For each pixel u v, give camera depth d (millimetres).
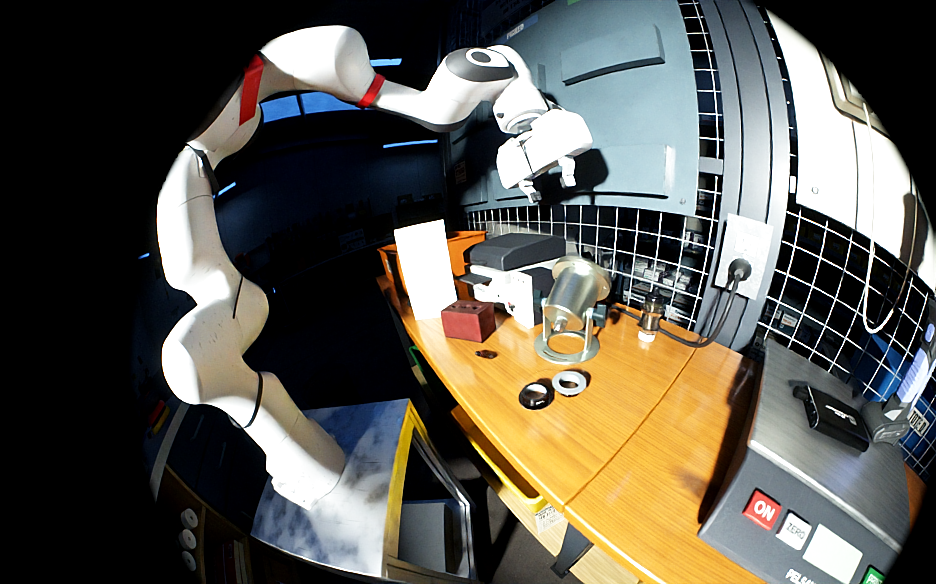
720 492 136
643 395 262
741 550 92
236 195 1283
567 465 196
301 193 2536
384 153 3371
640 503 160
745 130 160
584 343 358
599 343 356
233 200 1274
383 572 203
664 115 240
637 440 212
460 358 336
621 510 157
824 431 105
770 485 108
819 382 162
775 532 85
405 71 1428
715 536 109
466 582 477
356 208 3622
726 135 194
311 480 259
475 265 474
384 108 195
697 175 269
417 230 356
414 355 975
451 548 629
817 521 66
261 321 208
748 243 234
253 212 1838
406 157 3758
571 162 285
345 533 233
